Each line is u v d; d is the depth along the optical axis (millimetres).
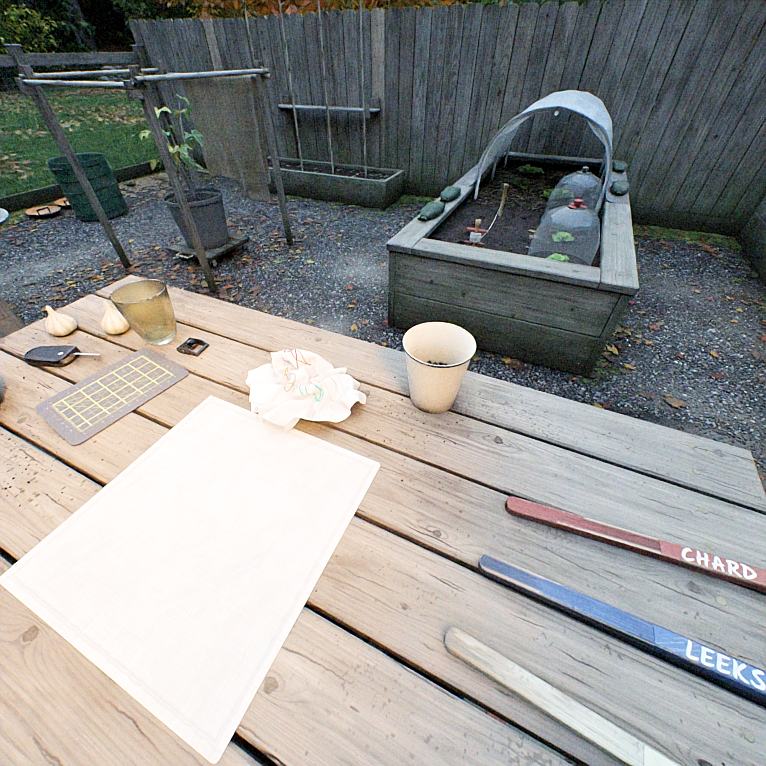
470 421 508
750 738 273
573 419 509
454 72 3205
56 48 19031
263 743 274
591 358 1705
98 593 350
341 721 282
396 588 352
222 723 282
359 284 2522
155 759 268
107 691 297
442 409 514
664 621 329
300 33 3536
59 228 3384
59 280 2604
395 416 517
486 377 576
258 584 355
